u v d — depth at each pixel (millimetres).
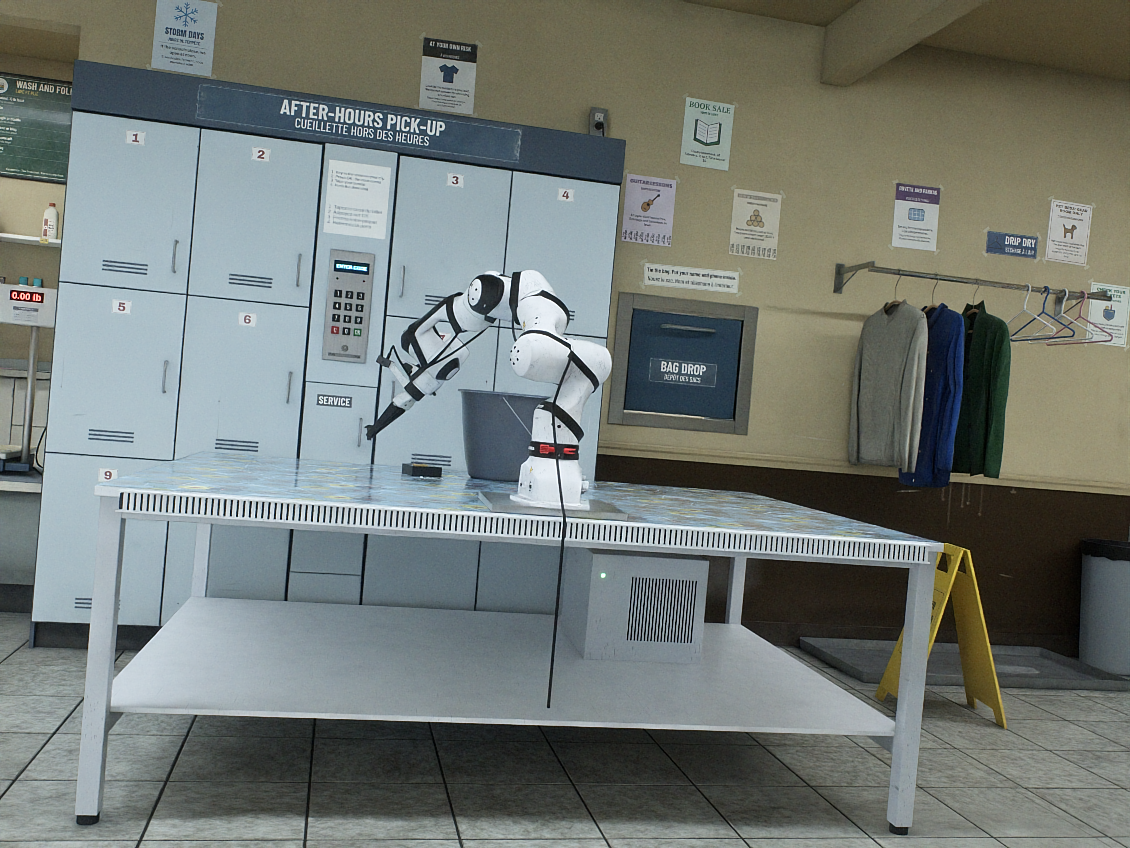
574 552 3200
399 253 3601
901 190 4546
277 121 3503
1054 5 4033
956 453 4302
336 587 3593
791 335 4459
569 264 3731
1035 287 4353
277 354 3525
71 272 3381
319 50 4007
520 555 3726
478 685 2574
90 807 2123
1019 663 4533
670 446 4350
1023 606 4741
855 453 4395
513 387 3701
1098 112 4745
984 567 4692
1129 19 4102
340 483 2633
